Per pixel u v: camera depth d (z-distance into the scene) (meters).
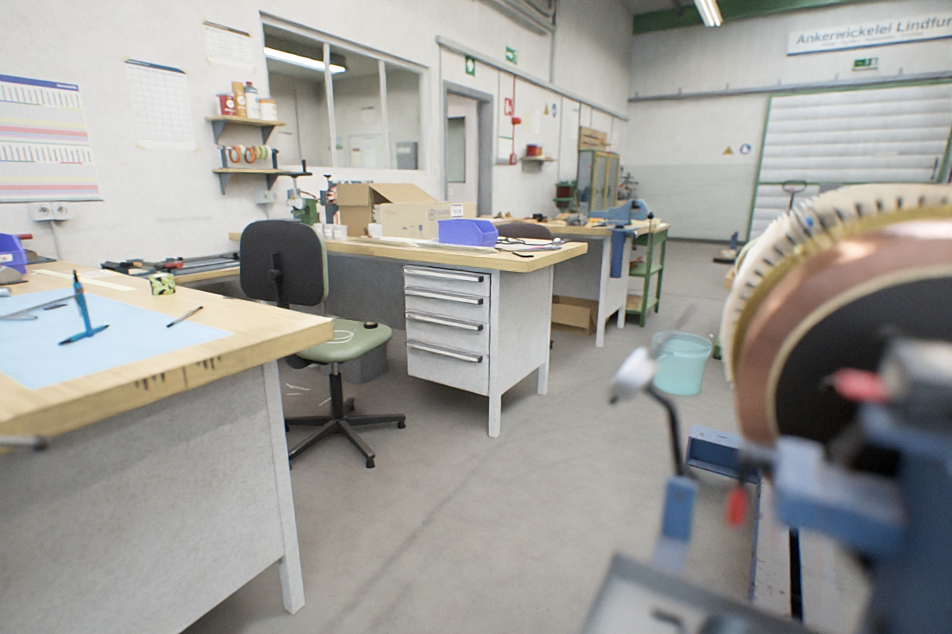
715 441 1.788
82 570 0.856
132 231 2.496
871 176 7.812
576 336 3.683
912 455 0.278
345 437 2.212
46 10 2.090
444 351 2.183
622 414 2.444
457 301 2.080
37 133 2.124
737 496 0.353
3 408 0.636
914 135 7.433
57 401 0.657
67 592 0.841
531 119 6.127
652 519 1.681
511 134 5.744
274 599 1.353
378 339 2.023
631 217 2.996
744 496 0.352
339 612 1.313
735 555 1.520
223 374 0.855
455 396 2.641
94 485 0.852
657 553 0.467
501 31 5.221
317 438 2.065
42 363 0.791
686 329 3.872
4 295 1.229
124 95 2.379
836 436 0.453
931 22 7.093
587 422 2.360
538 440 2.194
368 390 2.713
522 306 2.254
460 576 1.434
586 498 1.791
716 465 1.840
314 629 1.262
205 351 0.852
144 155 2.491
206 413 1.011
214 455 1.041
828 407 0.451
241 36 2.827
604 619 0.403
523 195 6.253
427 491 1.828
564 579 1.425
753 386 0.486
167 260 2.282
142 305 1.166
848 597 1.367
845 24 7.608
